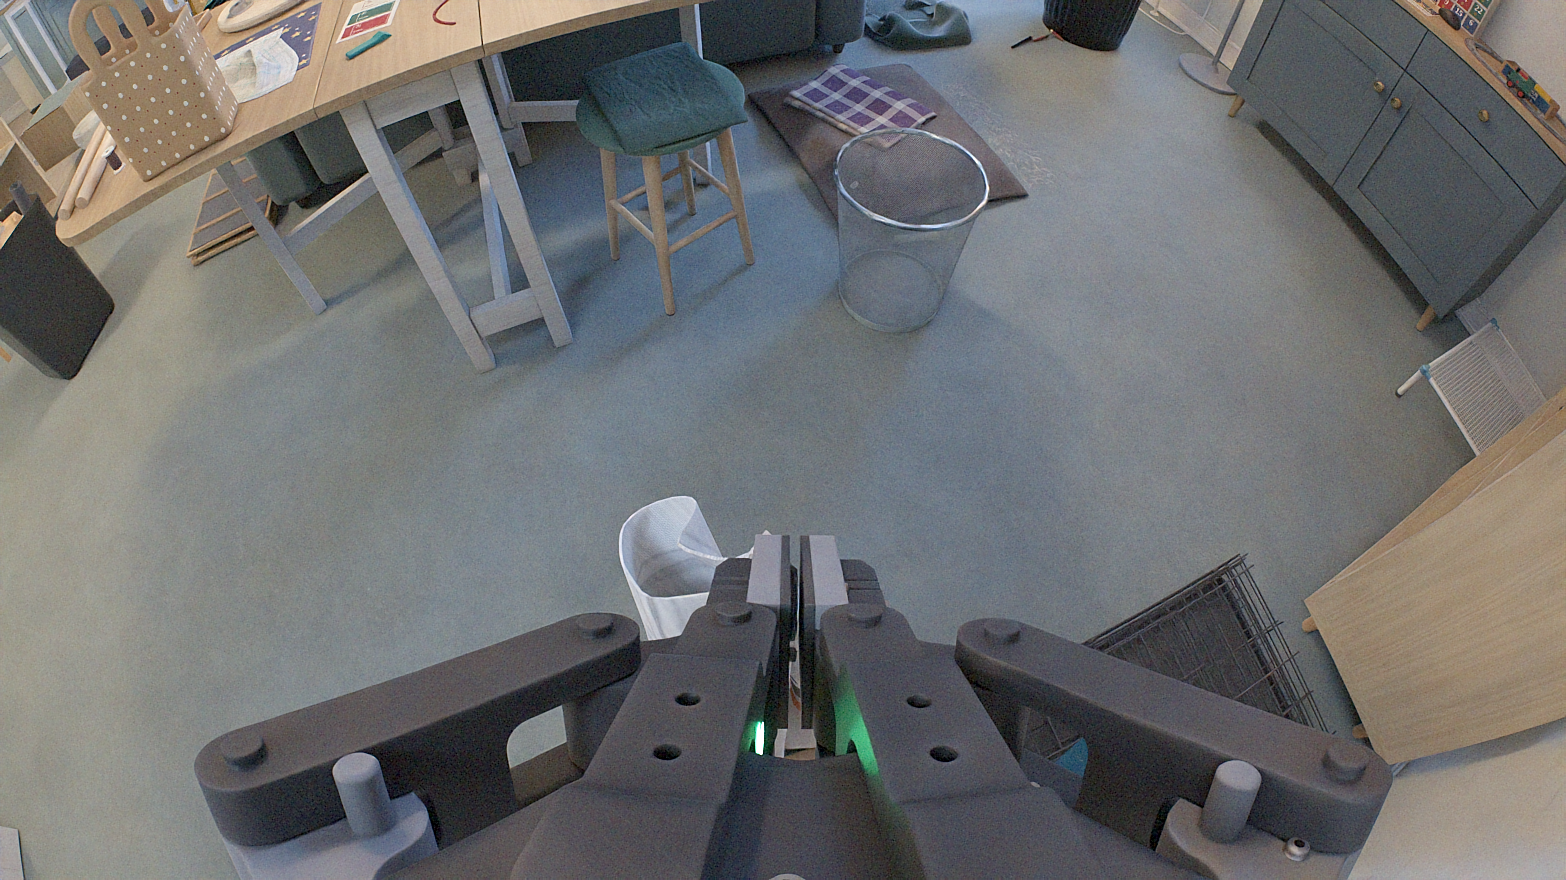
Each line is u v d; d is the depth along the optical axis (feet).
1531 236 4.017
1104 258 5.333
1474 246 4.133
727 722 0.200
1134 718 0.220
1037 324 4.964
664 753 0.188
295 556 3.990
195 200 5.922
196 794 3.134
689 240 4.577
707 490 4.292
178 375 4.723
